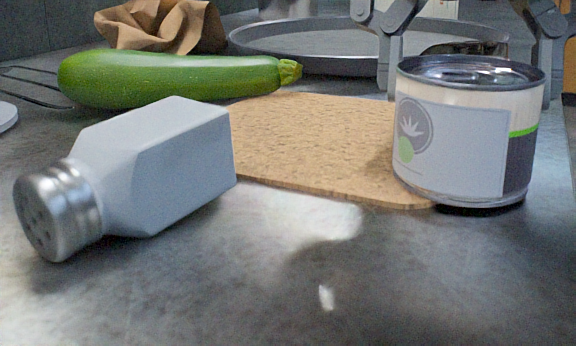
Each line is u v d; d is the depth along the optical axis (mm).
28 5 694
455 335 184
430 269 222
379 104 447
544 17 292
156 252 238
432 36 787
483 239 244
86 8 785
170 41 638
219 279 217
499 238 245
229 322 192
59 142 378
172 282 216
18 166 336
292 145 355
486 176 262
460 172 263
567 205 275
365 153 339
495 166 261
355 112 426
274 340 183
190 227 258
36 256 236
